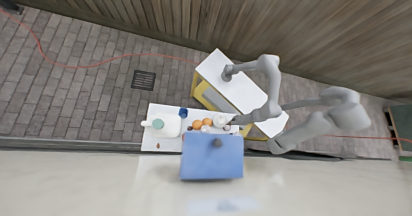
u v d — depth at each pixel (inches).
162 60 56.61
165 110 28.89
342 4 38.33
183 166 10.73
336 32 47.96
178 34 53.89
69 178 10.55
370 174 20.27
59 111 42.05
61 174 11.31
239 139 12.83
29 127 39.08
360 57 60.40
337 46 54.43
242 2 39.41
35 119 39.89
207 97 48.51
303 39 52.07
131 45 53.96
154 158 21.24
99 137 43.70
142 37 56.15
